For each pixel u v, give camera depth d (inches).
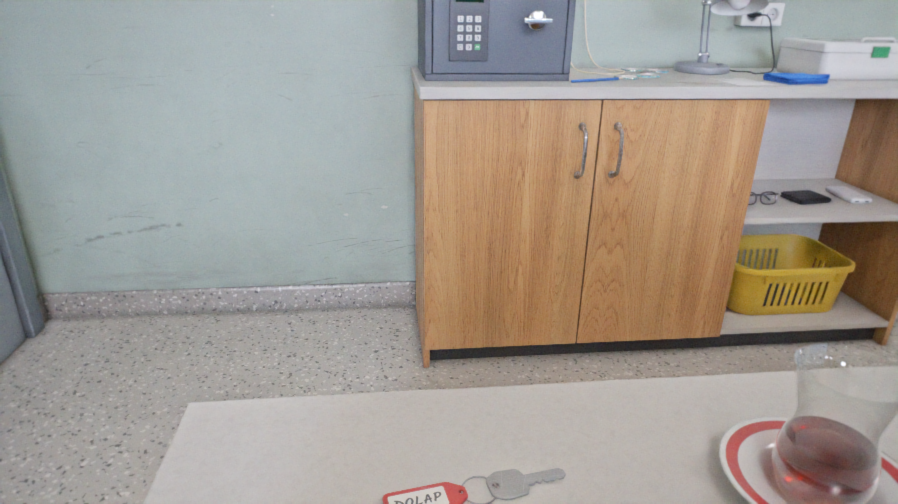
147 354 73.64
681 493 14.66
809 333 77.95
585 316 70.56
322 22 71.12
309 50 72.16
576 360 73.81
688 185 65.54
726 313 78.07
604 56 76.13
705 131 63.37
